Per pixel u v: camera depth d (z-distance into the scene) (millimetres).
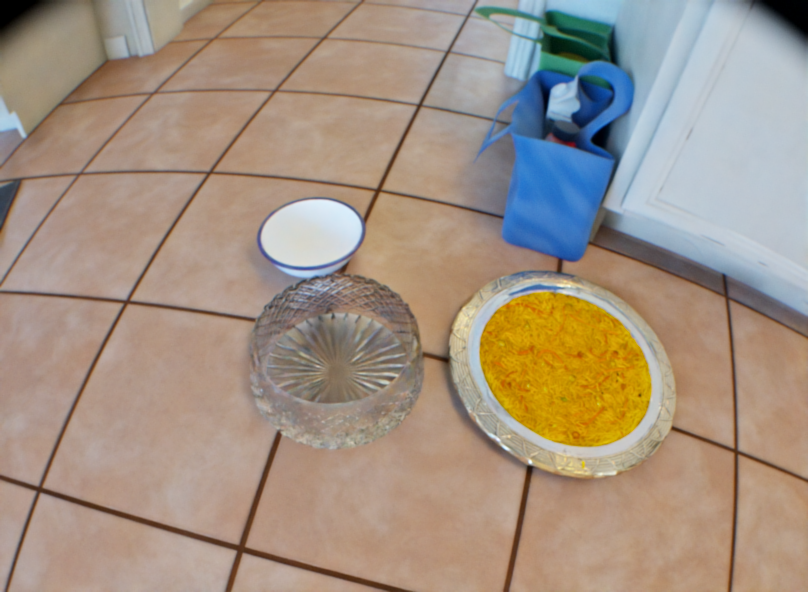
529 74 1005
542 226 781
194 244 819
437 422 748
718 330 829
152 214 839
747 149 535
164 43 1043
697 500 740
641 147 621
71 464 708
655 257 864
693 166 607
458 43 1061
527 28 866
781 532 736
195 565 681
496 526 714
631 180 685
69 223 834
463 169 894
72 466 707
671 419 739
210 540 693
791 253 670
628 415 742
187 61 1015
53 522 685
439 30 1083
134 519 694
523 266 832
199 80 978
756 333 837
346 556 694
